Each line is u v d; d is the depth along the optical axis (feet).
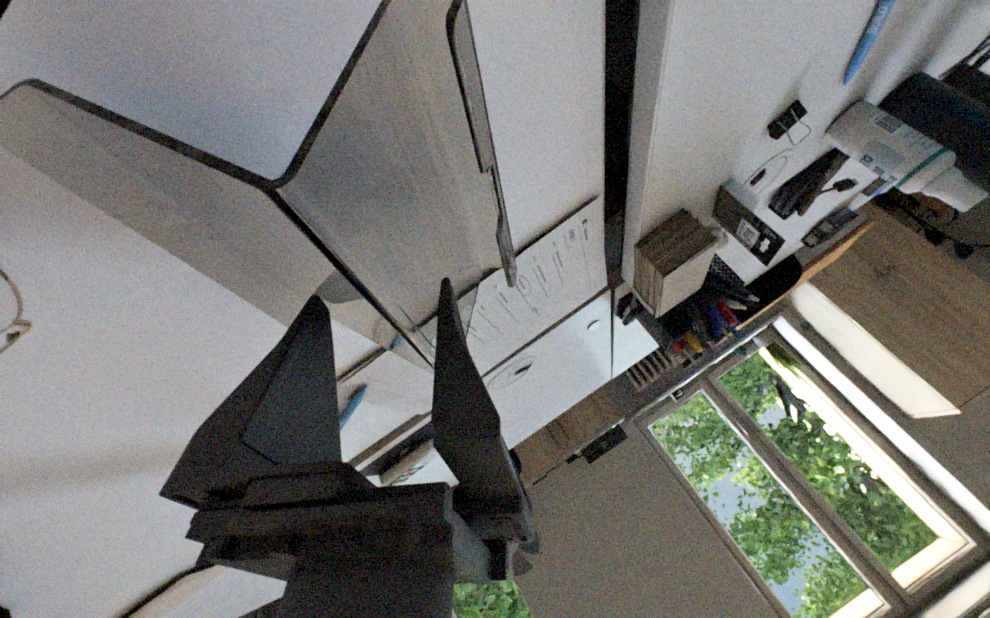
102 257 0.563
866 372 9.086
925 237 9.572
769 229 1.328
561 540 9.412
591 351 2.669
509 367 1.923
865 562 8.766
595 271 1.589
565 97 0.803
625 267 1.715
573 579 9.082
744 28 0.810
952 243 9.987
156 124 0.479
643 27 0.744
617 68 1.000
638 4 0.833
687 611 8.461
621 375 10.491
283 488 0.371
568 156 0.956
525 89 0.733
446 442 0.376
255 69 0.489
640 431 10.636
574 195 1.106
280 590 3.384
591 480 9.742
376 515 0.341
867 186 3.524
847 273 8.882
